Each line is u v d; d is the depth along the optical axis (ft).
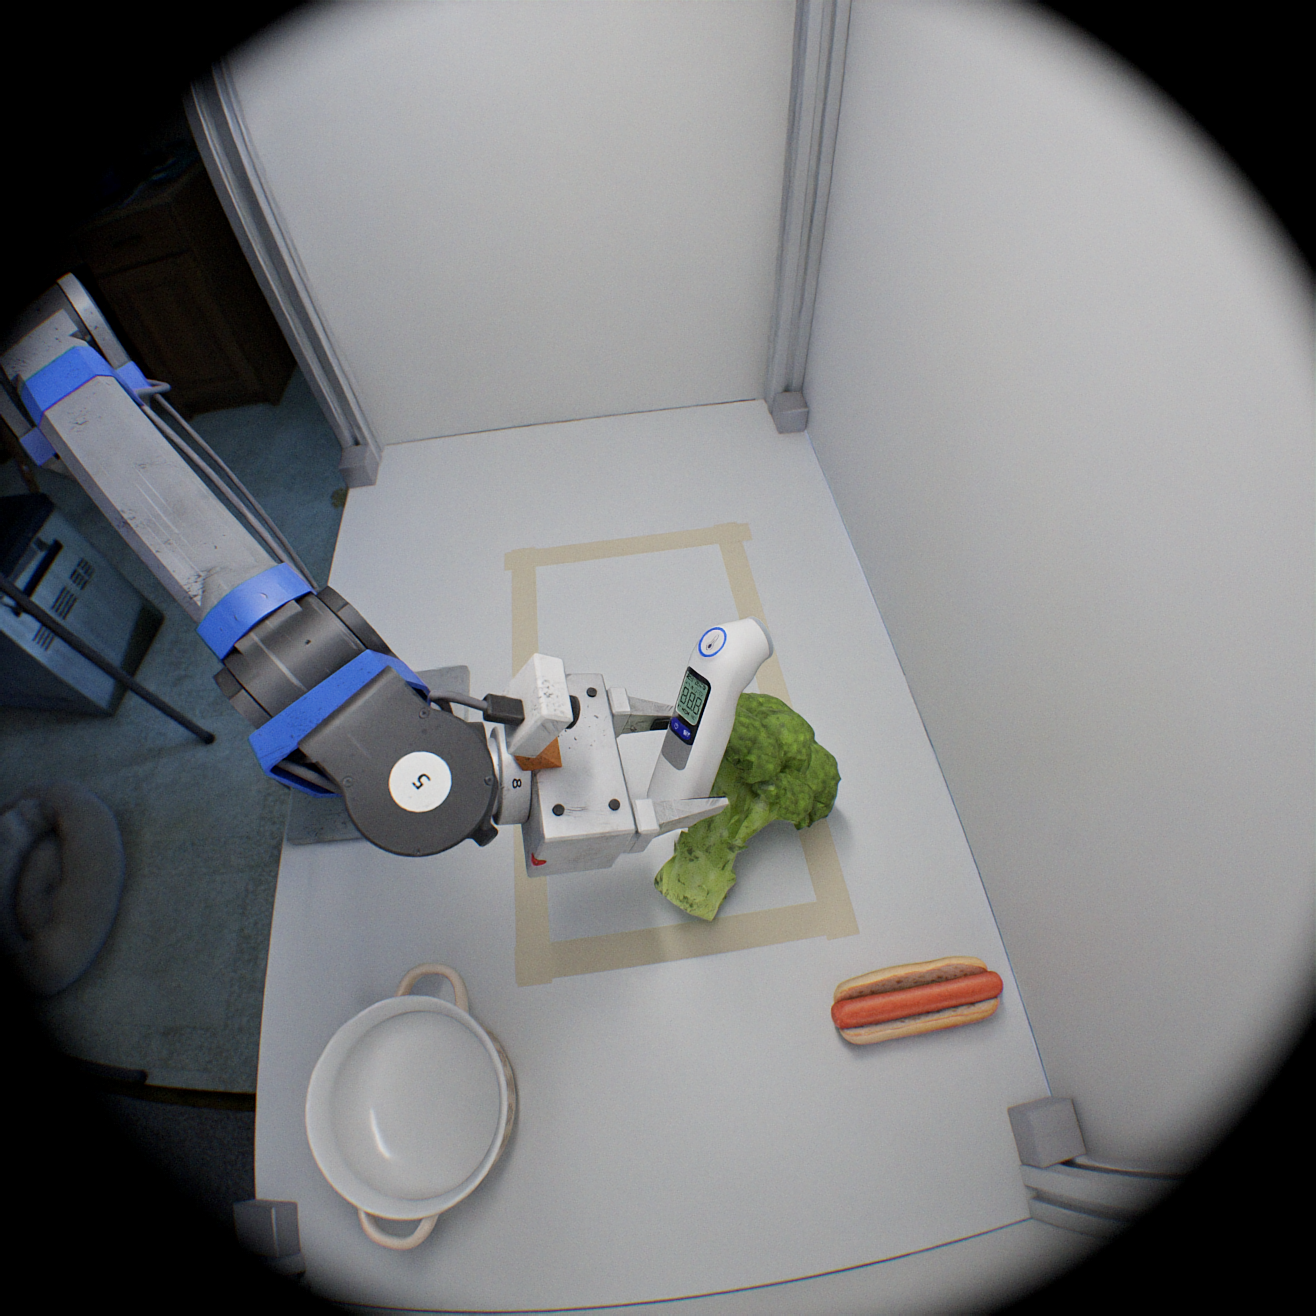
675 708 1.258
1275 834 0.785
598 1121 1.425
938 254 1.466
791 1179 1.344
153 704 4.055
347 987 1.596
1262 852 0.809
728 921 1.672
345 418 2.534
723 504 2.516
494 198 2.034
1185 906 0.970
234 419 6.843
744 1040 1.516
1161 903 1.028
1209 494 0.846
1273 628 0.768
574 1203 1.328
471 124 1.832
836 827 1.802
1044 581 1.282
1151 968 1.057
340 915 1.700
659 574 2.331
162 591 5.463
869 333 1.948
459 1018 1.379
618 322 2.485
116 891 3.841
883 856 1.752
